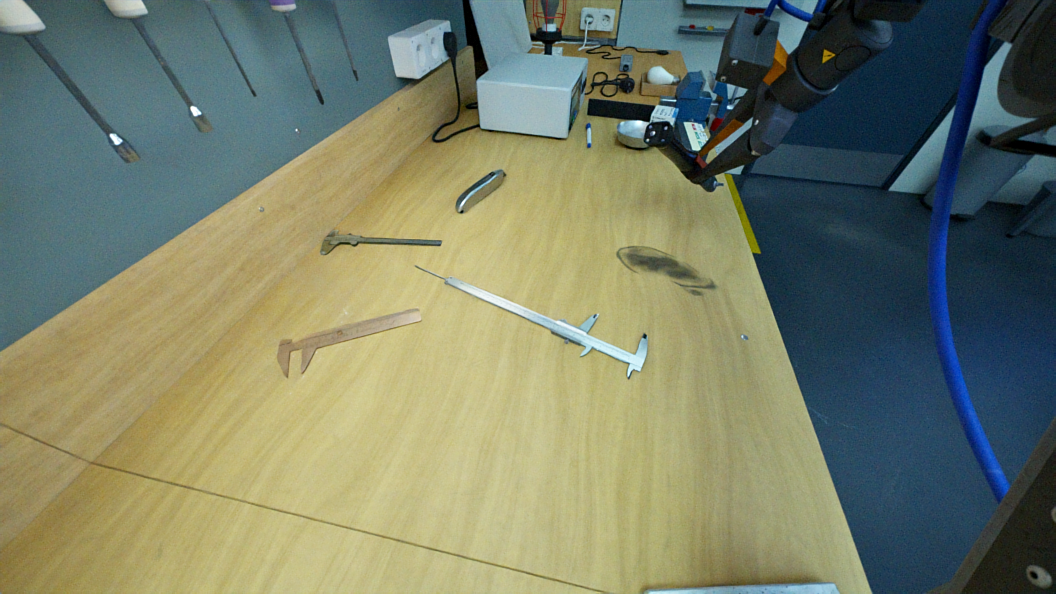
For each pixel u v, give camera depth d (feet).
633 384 1.385
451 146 2.854
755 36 1.252
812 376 4.893
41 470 1.033
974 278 6.396
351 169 2.117
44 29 0.952
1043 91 0.423
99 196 1.108
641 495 1.113
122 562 0.970
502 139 2.970
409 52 2.382
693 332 1.573
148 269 1.211
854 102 7.541
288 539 1.014
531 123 2.911
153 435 1.209
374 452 1.186
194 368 1.393
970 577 0.432
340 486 1.112
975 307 5.887
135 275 1.183
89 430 1.124
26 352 0.970
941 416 4.521
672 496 1.113
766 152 1.410
